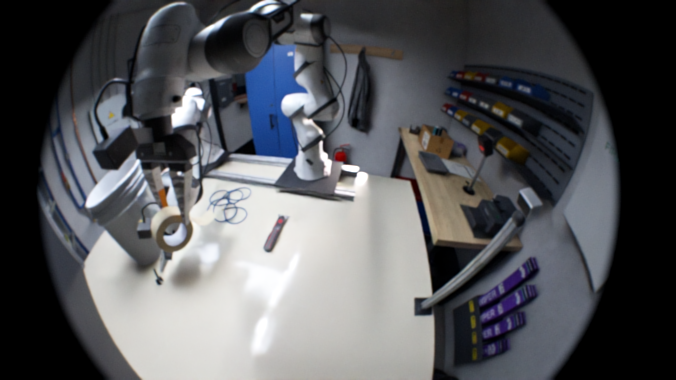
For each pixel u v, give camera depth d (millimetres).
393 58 1297
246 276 490
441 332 902
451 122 1524
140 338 195
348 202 792
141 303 298
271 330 367
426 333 350
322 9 1100
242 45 156
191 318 337
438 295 345
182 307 355
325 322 399
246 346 318
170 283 405
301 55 500
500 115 596
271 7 208
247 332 351
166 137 168
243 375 247
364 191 859
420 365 275
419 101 1508
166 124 169
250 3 1060
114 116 653
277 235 616
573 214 162
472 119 1006
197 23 133
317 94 594
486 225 577
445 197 785
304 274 516
